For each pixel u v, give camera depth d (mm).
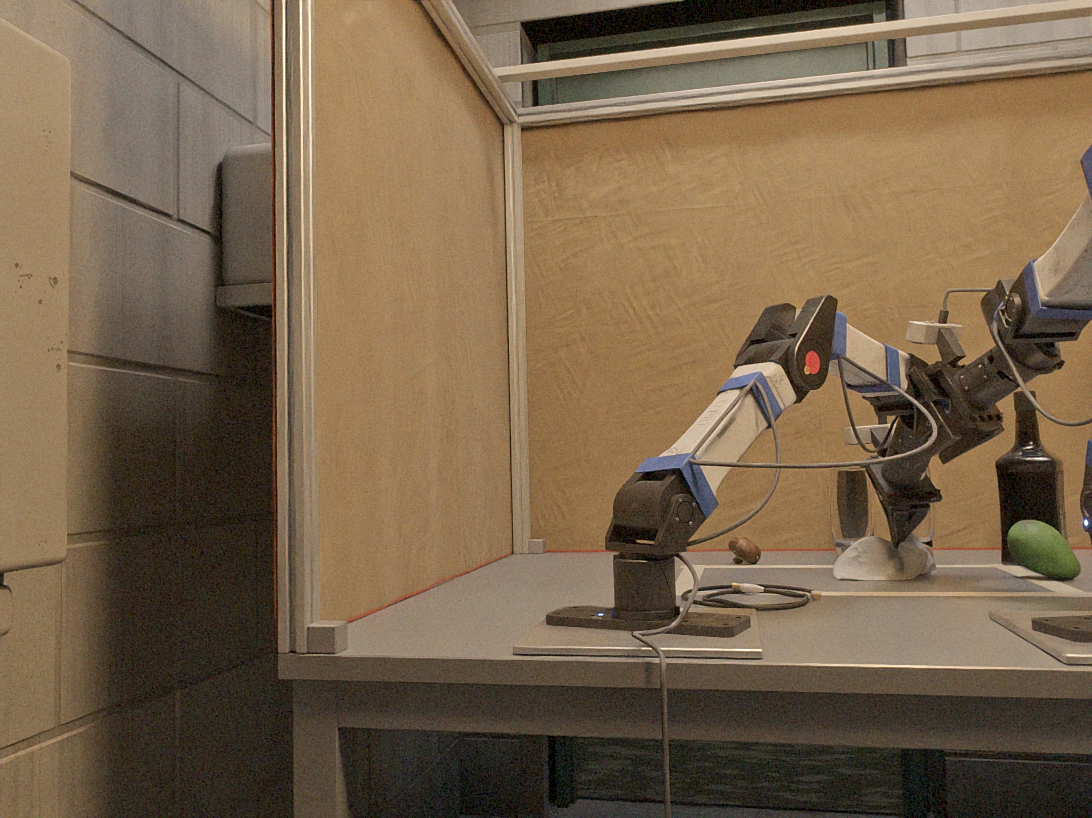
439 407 1380
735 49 1587
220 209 1305
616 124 1815
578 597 1166
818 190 1723
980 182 1665
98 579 1028
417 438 1263
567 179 1829
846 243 1707
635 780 2320
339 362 1024
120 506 1070
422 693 831
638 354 1778
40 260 830
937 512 1650
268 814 1370
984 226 1659
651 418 1763
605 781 2336
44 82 843
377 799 1768
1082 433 1606
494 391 1696
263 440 1397
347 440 1036
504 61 2360
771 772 2250
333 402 1006
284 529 858
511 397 1790
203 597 1225
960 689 729
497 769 2254
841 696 757
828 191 1719
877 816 2188
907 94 1703
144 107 1142
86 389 1022
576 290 1809
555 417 1806
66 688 974
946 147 1682
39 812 930
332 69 1037
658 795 2305
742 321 1743
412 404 1251
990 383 1073
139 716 1088
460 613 1061
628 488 930
